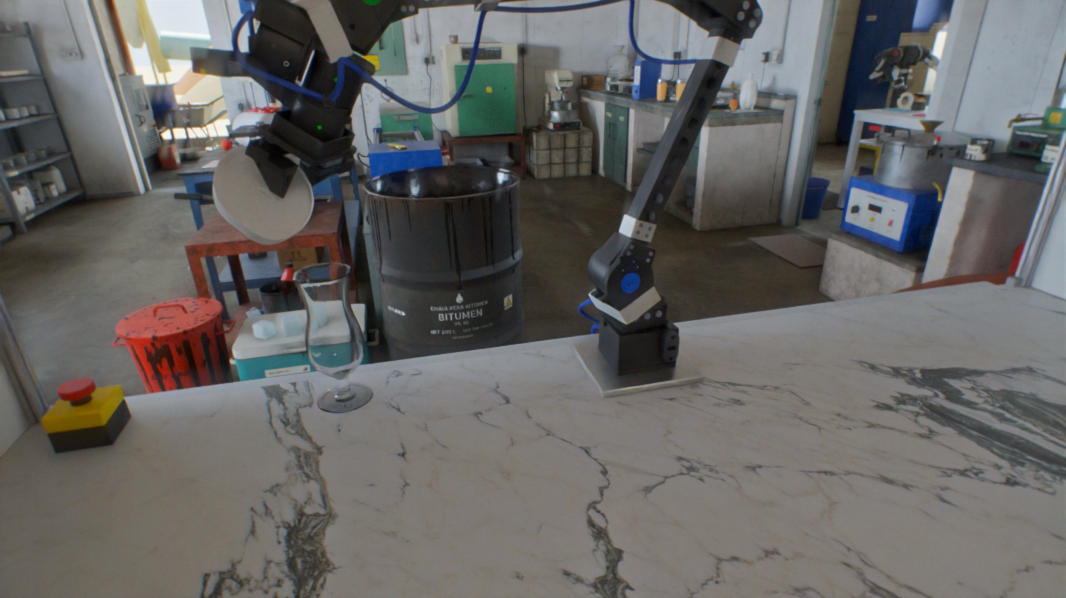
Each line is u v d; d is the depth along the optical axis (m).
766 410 0.809
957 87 3.009
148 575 0.580
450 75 5.690
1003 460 0.703
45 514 0.660
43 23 5.317
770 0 4.343
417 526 0.630
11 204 4.719
